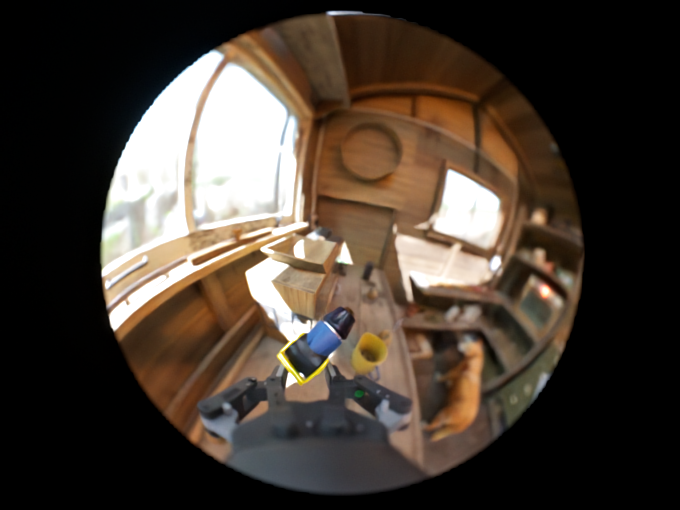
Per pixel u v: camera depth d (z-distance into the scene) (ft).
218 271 0.870
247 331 1.003
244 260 1.200
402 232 2.827
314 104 1.261
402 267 3.172
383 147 2.033
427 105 1.468
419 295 3.428
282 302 0.783
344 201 2.775
